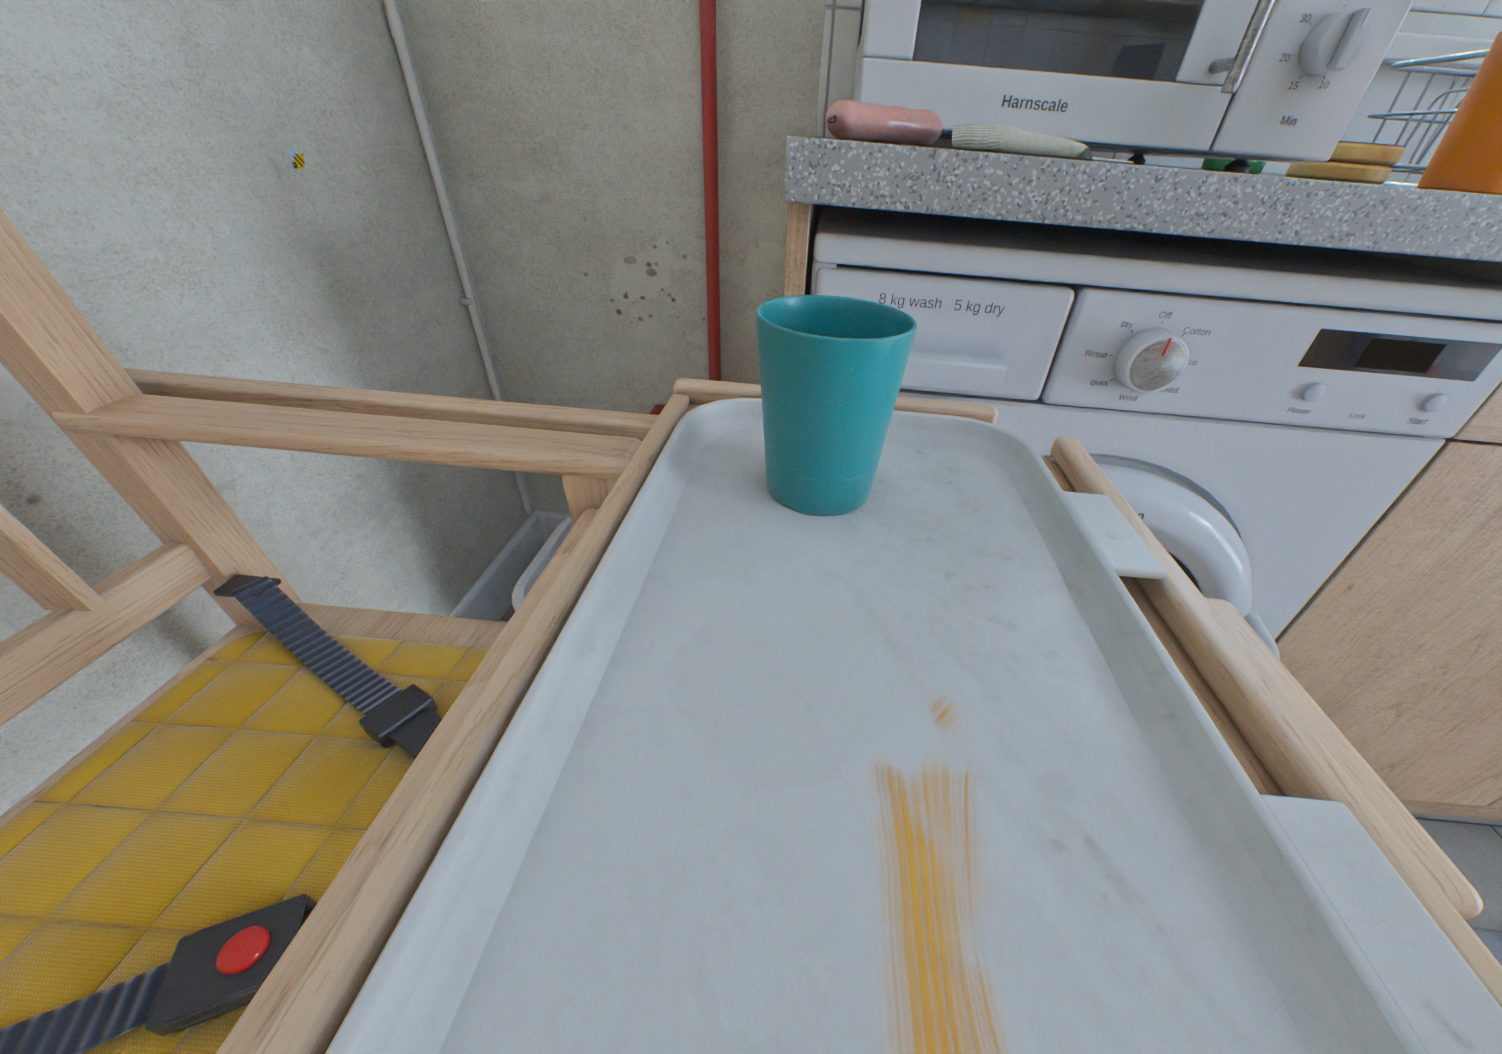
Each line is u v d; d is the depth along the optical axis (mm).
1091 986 117
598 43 809
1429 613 610
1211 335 447
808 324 256
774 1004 111
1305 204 363
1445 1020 105
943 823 143
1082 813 147
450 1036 104
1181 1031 111
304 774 312
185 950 235
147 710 341
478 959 113
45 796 296
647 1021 107
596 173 906
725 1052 104
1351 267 472
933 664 186
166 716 338
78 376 323
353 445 327
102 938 247
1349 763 173
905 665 185
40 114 446
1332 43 442
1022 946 122
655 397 1135
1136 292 438
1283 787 158
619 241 965
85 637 335
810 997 112
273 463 667
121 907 257
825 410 218
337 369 745
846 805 145
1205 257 459
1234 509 546
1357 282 421
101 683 519
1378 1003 107
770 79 821
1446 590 589
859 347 201
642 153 886
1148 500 498
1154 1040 110
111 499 514
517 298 1033
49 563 313
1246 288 427
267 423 331
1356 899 121
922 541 244
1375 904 121
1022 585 224
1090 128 501
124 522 526
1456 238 369
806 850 135
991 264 427
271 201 637
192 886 265
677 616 196
